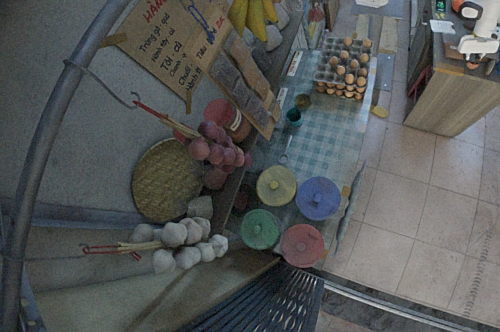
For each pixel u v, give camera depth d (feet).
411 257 4.044
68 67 0.415
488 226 3.373
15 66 0.792
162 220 2.197
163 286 2.166
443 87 2.975
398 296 3.909
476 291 3.123
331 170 2.987
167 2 1.536
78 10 0.985
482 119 3.918
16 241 0.370
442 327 3.221
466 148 4.006
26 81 0.874
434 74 2.830
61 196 1.257
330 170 2.993
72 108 1.195
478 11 1.707
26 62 0.839
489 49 1.996
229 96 1.155
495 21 1.650
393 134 4.937
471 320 2.976
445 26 2.679
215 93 2.582
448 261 3.625
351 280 4.486
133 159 1.807
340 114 3.131
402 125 4.879
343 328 4.192
